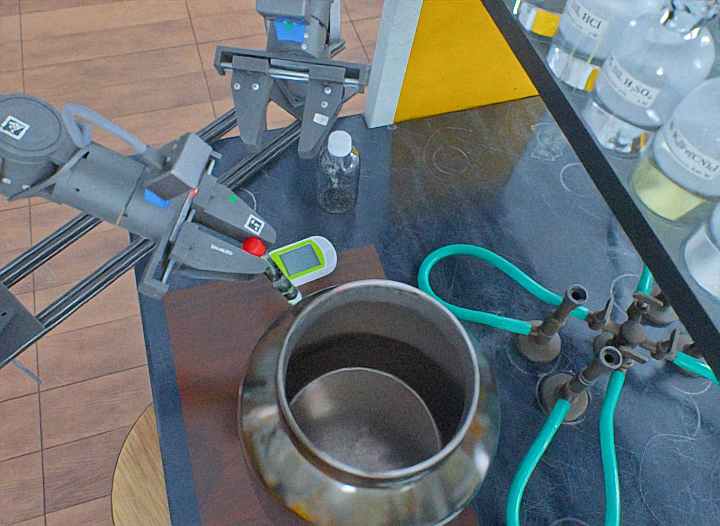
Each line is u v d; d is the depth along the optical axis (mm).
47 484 1398
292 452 461
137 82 2077
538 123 1003
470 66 931
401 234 867
